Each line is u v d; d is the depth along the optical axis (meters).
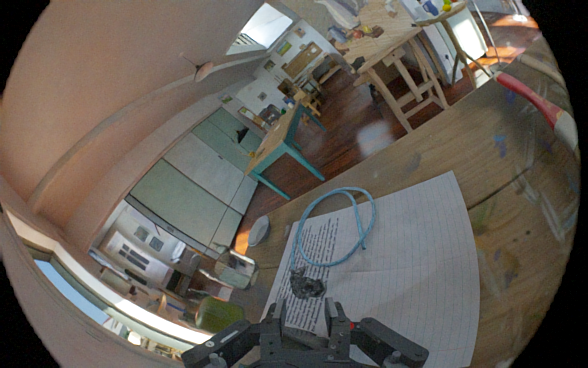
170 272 3.982
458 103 0.173
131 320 0.812
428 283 0.106
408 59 1.828
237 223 3.406
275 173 3.756
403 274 0.133
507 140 0.086
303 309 0.193
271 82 7.358
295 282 0.174
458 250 0.100
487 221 0.086
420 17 0.730
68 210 1.107
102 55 0.678
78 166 1.122
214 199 3.306
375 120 1.967
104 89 0.988
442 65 1.073
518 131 0.071
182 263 3.929
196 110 3.868
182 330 1.103
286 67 6.744
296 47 6.038
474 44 0.701
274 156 1.997
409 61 1.835
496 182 0.090
